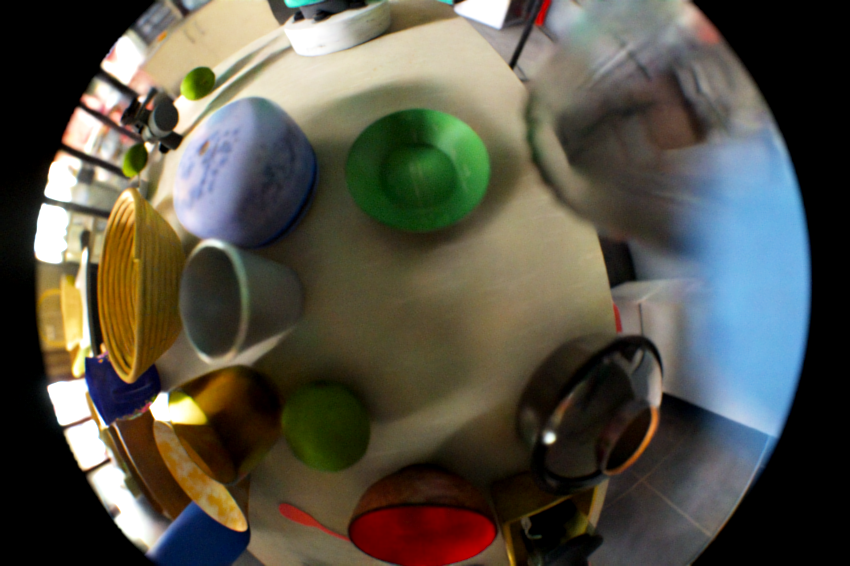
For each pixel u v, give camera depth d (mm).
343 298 161
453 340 160
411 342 160
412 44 171
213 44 462
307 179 137
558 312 161
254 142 87
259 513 150
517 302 162
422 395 159
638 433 72
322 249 162
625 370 81
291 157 113
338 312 161
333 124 166
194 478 111
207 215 87
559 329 161
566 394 91
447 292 162
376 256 162
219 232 101
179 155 166
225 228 100
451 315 161
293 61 171
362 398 158
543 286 162
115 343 80
